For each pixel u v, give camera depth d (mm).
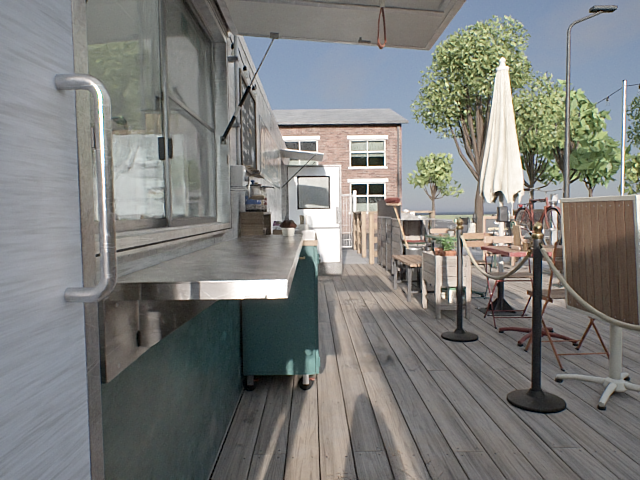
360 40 2218
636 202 2420
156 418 1327
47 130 487
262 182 4336
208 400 1984
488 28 15261
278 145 6581
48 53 490
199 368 1836
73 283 530
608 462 2068
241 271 916
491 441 2270
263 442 2290
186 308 944
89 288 515
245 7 1995
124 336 875
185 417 1626
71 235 527
